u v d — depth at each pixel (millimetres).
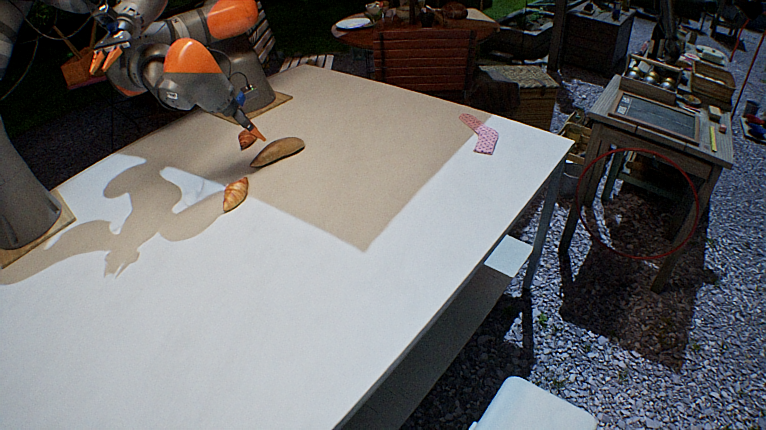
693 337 1520
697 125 1375
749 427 1186
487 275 1552
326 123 1440
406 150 1282
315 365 734
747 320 1548
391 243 972
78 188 1214
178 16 1199
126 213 1095
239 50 1429
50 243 1005
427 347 1327
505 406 1026
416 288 867
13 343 743
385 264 921
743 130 2965
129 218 1077
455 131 1367
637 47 4599
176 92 910
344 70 3857
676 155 1342
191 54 901
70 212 1093
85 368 710
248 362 738
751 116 3031
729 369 1382
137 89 1097
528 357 1523
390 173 1189
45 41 6636
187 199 1132
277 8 6283
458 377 1478
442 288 864
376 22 2440
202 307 838
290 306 839
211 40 1292
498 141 1313
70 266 933
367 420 1143
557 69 3754
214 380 708
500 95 2506
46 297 851
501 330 1626
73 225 1063
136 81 1027
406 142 1320
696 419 1247
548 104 2611
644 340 1548
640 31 5262
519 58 3990
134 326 796
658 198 2244
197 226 1040
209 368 727
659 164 2127
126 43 813
